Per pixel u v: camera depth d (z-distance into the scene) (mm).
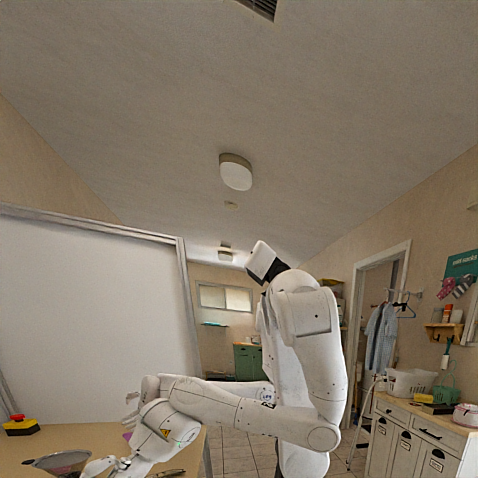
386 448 1980
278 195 2345
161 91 1380
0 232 903
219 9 996
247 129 1591
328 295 451
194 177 2177
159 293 1128
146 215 3090
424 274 2016
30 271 965
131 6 1012
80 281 1024
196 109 1476
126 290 1085
